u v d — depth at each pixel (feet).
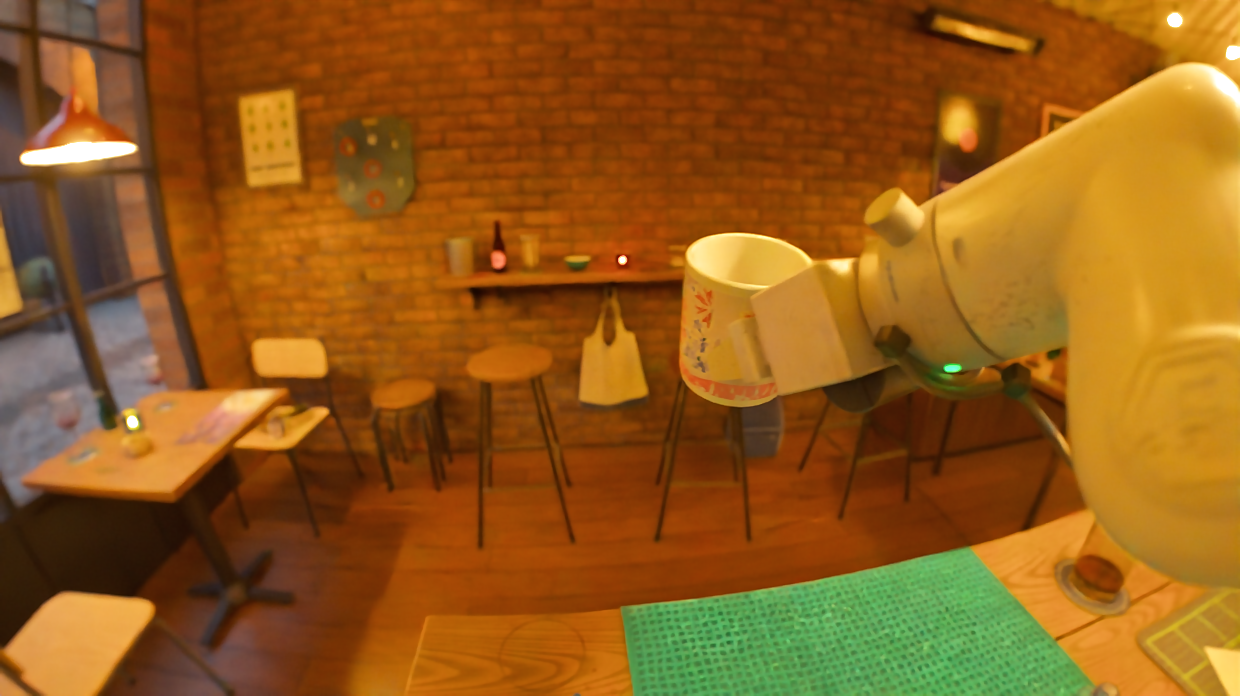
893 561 5.343
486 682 1.161
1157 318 0.258
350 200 6.380
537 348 6.013
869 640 1.250
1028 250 0.407
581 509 6.606
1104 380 0.291
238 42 5.433
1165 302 0.255
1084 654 1.044
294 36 5.553
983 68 6.749
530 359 5.652
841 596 1.430
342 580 5.018
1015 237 0.418
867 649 1.220
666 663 1.232
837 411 8.552
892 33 6.457
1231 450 0.185
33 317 3.260
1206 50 6.731
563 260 7.105
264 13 5.364
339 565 5.247
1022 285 0.422
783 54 6.446
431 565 5.421
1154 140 0.288
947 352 0.540
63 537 3.324
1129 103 0.318
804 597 1.441
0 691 1.644
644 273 6.369
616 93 6.417
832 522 6.163
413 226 6.678
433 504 6.595
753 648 1.268
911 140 7.053
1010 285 0.433
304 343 6.184
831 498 6.673
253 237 6.385
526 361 5.591
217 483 6.058
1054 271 0.389
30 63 2.884
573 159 6.664
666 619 1.386
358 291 6.877
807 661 1.207
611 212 6.955
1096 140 0.342
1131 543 0.243
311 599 4.667
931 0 6.315
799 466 7.360
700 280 0.907
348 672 3.854
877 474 7.164
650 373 7.857
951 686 1.053
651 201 6.967
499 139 6.438
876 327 0.615
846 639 1.265
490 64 6.099
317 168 6.215
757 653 1.250
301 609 4.505
